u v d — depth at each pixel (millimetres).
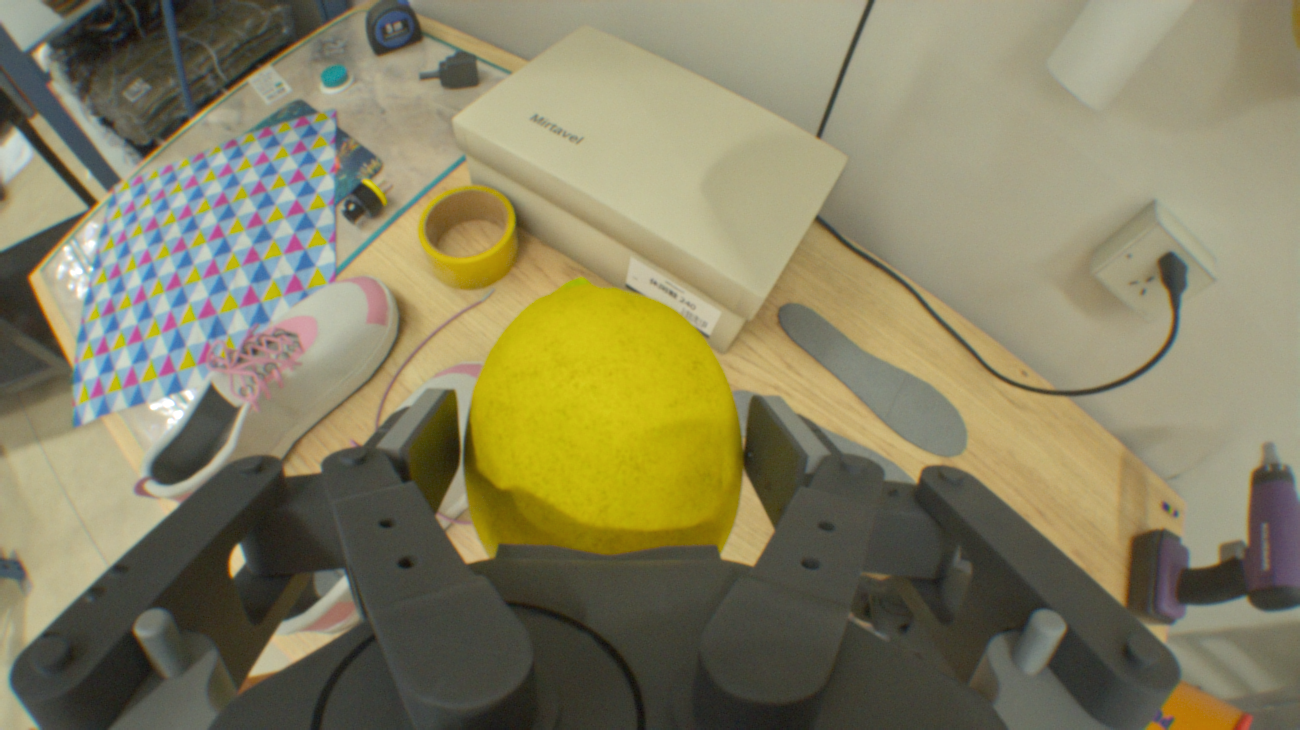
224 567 61
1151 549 411
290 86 581
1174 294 301
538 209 469
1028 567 61
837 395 480
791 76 474
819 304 521
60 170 954
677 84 473
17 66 337
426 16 692
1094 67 238
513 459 112
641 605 59
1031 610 57
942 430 474
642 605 59
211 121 546
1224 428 396
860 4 377
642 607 59
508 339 129
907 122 437
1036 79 331
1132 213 347
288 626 271
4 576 787
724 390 129
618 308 127
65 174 976
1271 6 167
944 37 355
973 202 453
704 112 460
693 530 115
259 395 337
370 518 62
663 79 474
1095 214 374
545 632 54
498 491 114
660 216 401
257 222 482
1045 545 66
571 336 120
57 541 923
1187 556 391
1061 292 453
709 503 118
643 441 110
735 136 450
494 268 469
